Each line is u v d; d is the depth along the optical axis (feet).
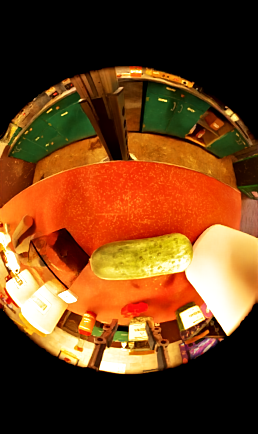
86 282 0.498
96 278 0.483
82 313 0.640
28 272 0.581
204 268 0.256
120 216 0.413
